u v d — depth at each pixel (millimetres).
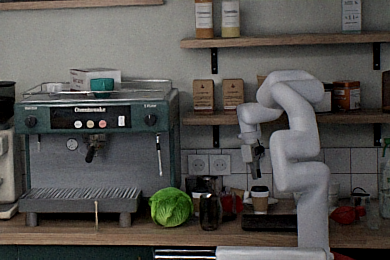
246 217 3806
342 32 3919
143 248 3674
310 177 3243
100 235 3657
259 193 3823
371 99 4040
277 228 3584
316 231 3266
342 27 3916
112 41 4206
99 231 3693
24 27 4269
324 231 3274
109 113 3703
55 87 3810
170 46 4163
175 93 3957
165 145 3844
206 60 4143
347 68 4044
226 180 4176
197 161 4178
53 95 3819
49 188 3937
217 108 4156
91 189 3883
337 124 4075
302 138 3274
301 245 3298
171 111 3732
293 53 4075
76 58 4242
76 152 3912
